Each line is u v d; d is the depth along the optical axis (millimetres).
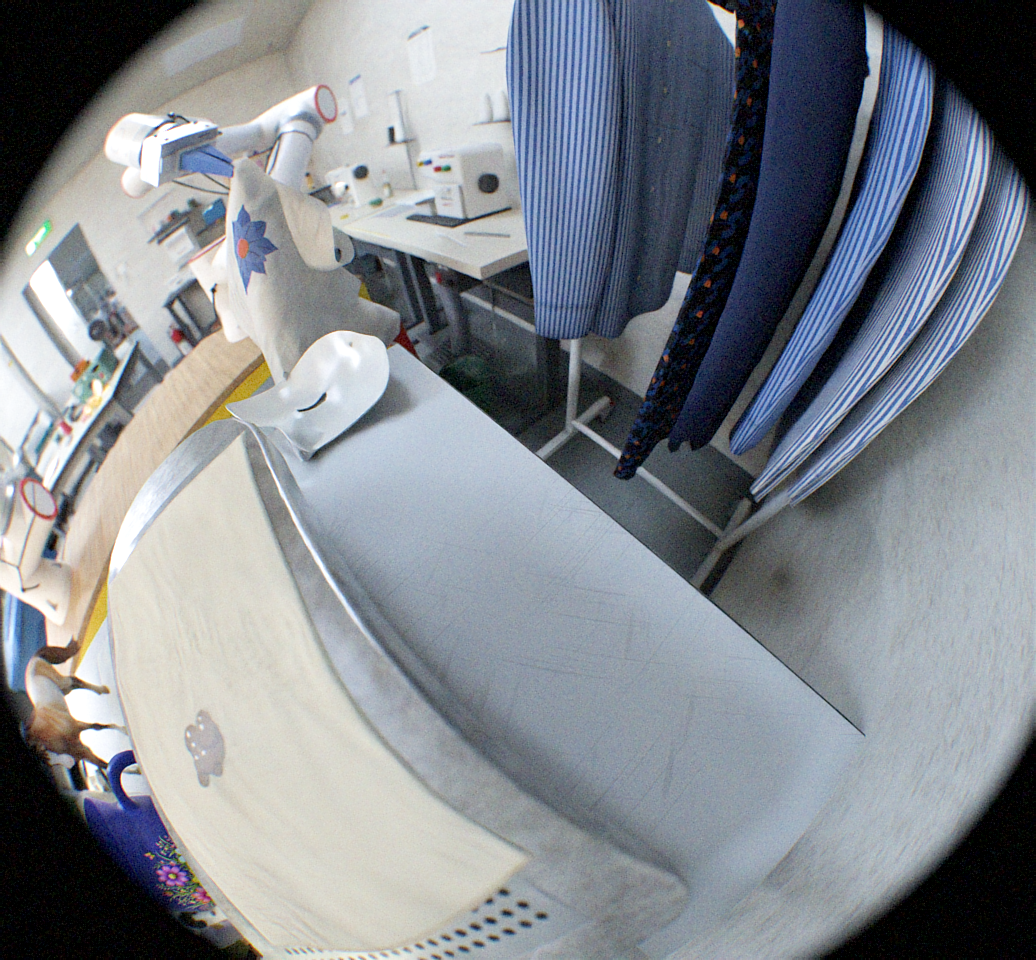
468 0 330
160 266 1415
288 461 257
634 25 137
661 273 586
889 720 100
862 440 213
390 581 200
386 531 219
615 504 1154
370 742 73
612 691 159
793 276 212
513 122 235
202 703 69
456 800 64
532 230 356
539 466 242
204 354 505
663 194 432
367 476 244
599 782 129
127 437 395
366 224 1009
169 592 94
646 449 647
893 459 321
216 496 123
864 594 244
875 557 262
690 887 74
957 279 76
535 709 156
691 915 56
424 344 1714
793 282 229
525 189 308
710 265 327
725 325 243
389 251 1584
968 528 117
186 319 1952
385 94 896
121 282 1128
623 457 643
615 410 1387
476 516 223
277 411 279
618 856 51
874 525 300
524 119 231
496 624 184
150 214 1008
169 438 367
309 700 78
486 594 194
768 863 69
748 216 309
